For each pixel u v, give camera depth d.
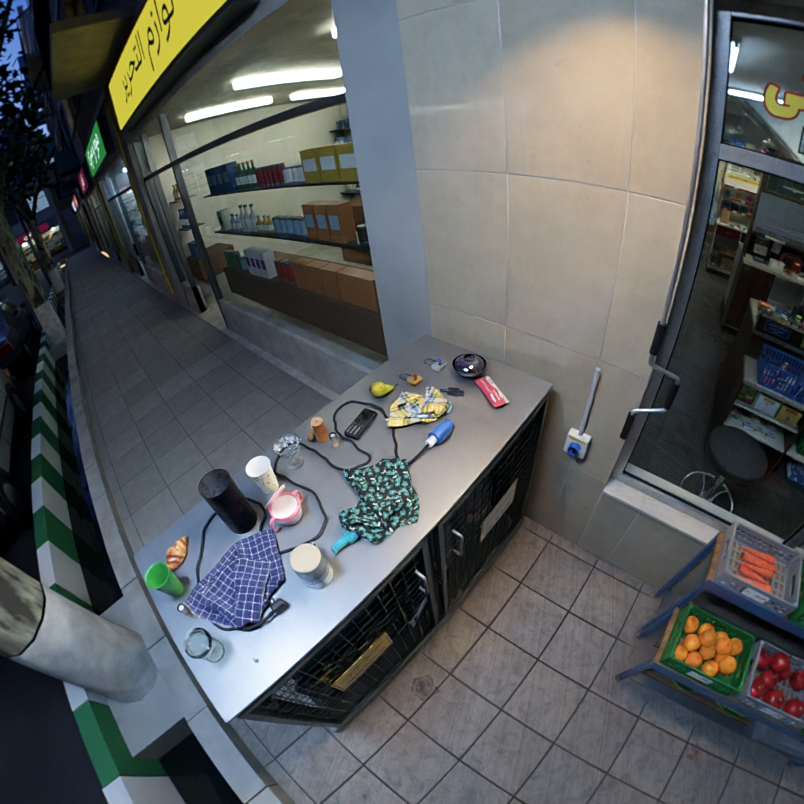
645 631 1.371
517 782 1.051
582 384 1.356
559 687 1.360
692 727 1.023
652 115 0.665
